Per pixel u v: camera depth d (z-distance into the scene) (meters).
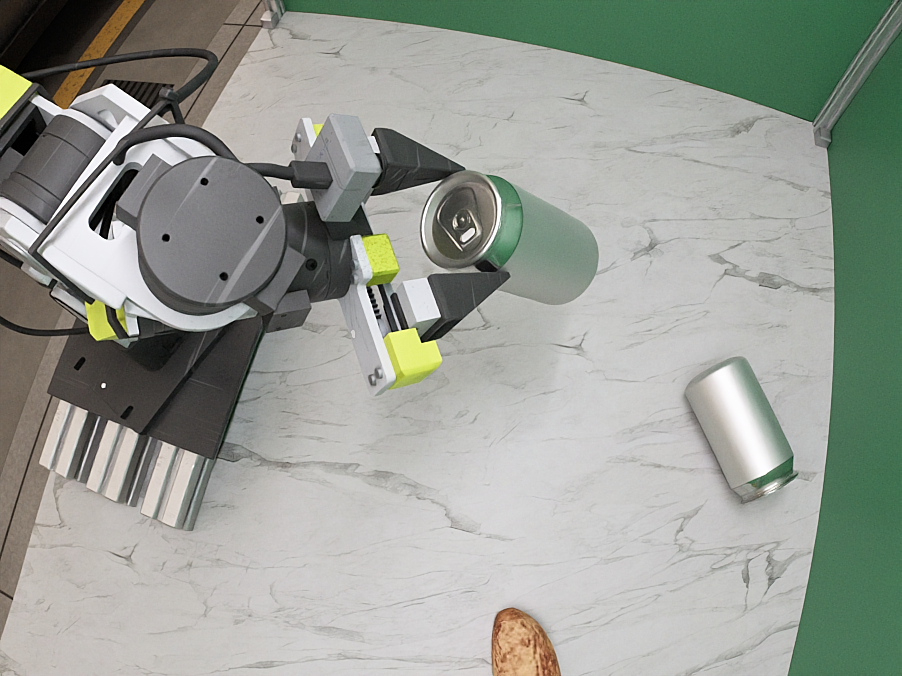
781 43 0.596
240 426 0.566
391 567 0.517
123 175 0.272
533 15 0.687
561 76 0.711
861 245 0.550
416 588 0.510
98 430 0.556
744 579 0.499
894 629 0.344
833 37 0.557
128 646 0.487
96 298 0.238
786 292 0.601
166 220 0.206
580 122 0.684
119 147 0.225
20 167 0.239
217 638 0.493
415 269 0.620
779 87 0.658
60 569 0.513
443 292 0.320
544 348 0.587
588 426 0.558
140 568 0.516
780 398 0.560
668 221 0.634
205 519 0.534
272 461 0.554
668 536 0.518
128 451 0.518
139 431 0.509
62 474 0.509
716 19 0.603
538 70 0.715
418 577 0.514
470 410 0.567
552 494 0.537
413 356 0.304
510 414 0.565
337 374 0.583
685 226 0.632
